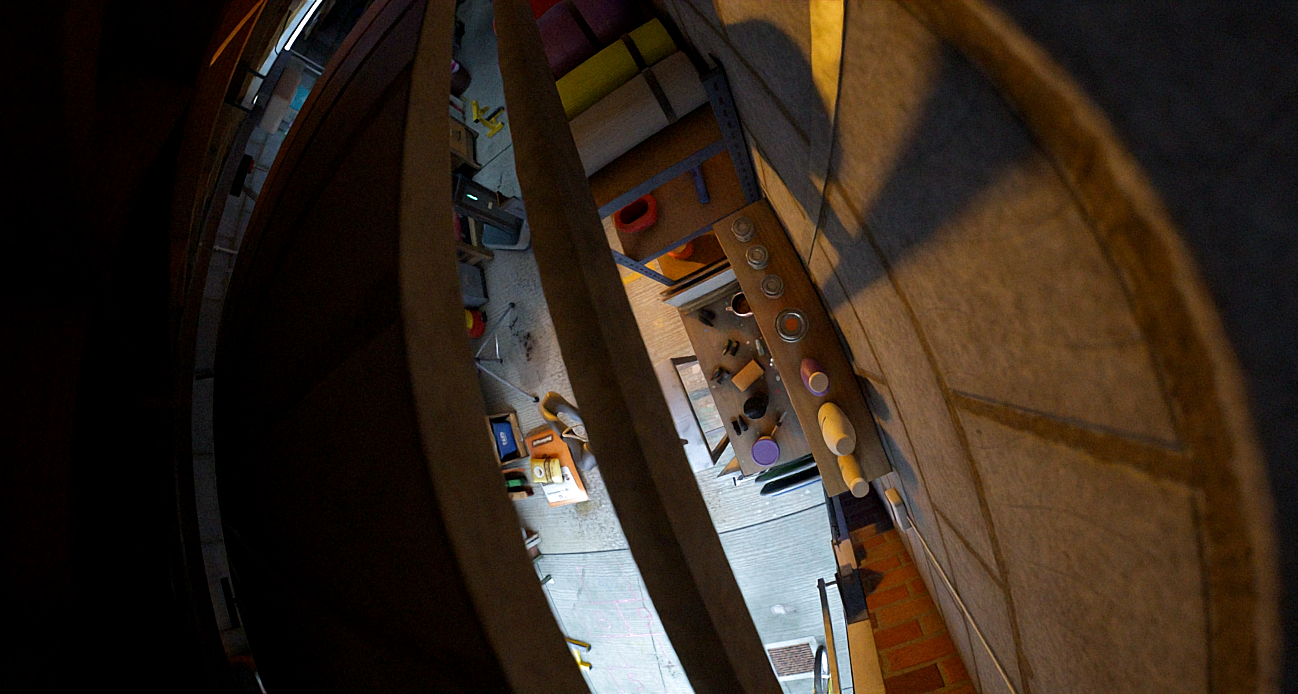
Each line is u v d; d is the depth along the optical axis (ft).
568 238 0.659
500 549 0.350
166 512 1.724
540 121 0.780
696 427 3.958
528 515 7.784
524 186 0.746
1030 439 0.363
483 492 0.384
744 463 3.651
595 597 6.499
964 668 0.836
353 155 0.667
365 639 0.350
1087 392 0.227
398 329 0.401
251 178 5.091
